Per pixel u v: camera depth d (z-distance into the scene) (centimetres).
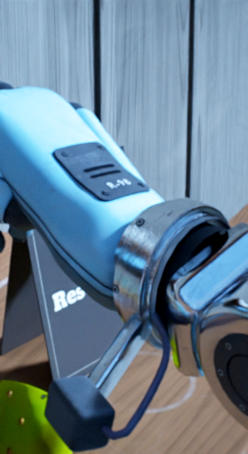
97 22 149.3
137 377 74.7
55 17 140.0
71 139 50.1
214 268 43.9
